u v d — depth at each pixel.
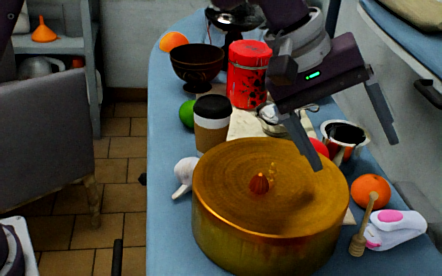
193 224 0.637
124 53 2.651
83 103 1.573
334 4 1.258
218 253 0.593
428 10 0.881
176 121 0.909
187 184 0.708
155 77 1.066
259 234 0.543
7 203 1.535
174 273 0.593
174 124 0.899
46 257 1.761
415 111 1.280
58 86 1.477
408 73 1.312
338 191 0.619
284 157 0.676
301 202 0.595
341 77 0.522
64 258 1.763
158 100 0.975
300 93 0.539
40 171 1.568
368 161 0.838
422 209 0.997
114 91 2.764
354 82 0.524
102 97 2.510
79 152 1.651
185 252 0.624
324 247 0.587
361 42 1.605
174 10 2.553
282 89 0.538
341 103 1.785
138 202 2.060
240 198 0.593
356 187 0.716
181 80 1.063
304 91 0.537
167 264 0.604
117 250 1.598
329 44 0.515
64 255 1.776
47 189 1.625
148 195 0.726
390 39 0.959
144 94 2.802
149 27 2.587
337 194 0.613
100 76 2.433
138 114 2.703
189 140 0.855
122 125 2.590
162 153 0.814
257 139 0.711
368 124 1.562
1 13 0.347
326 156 0.746
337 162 0.774
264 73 0.925
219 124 0.750
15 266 0.477
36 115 1.463
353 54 0.505
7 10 0.349
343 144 0.747
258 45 0.948
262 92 0.949
